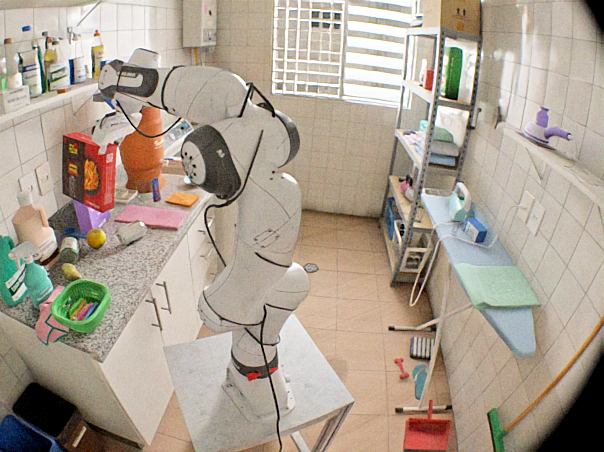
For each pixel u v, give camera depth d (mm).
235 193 522
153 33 1895
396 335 1877
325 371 876
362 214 3235
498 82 1360
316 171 3137
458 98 1852
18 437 838
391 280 2281
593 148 663
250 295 612
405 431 1247
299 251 2712
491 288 984
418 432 1233
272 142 549
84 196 1006
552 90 890
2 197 954
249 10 2604
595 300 574
